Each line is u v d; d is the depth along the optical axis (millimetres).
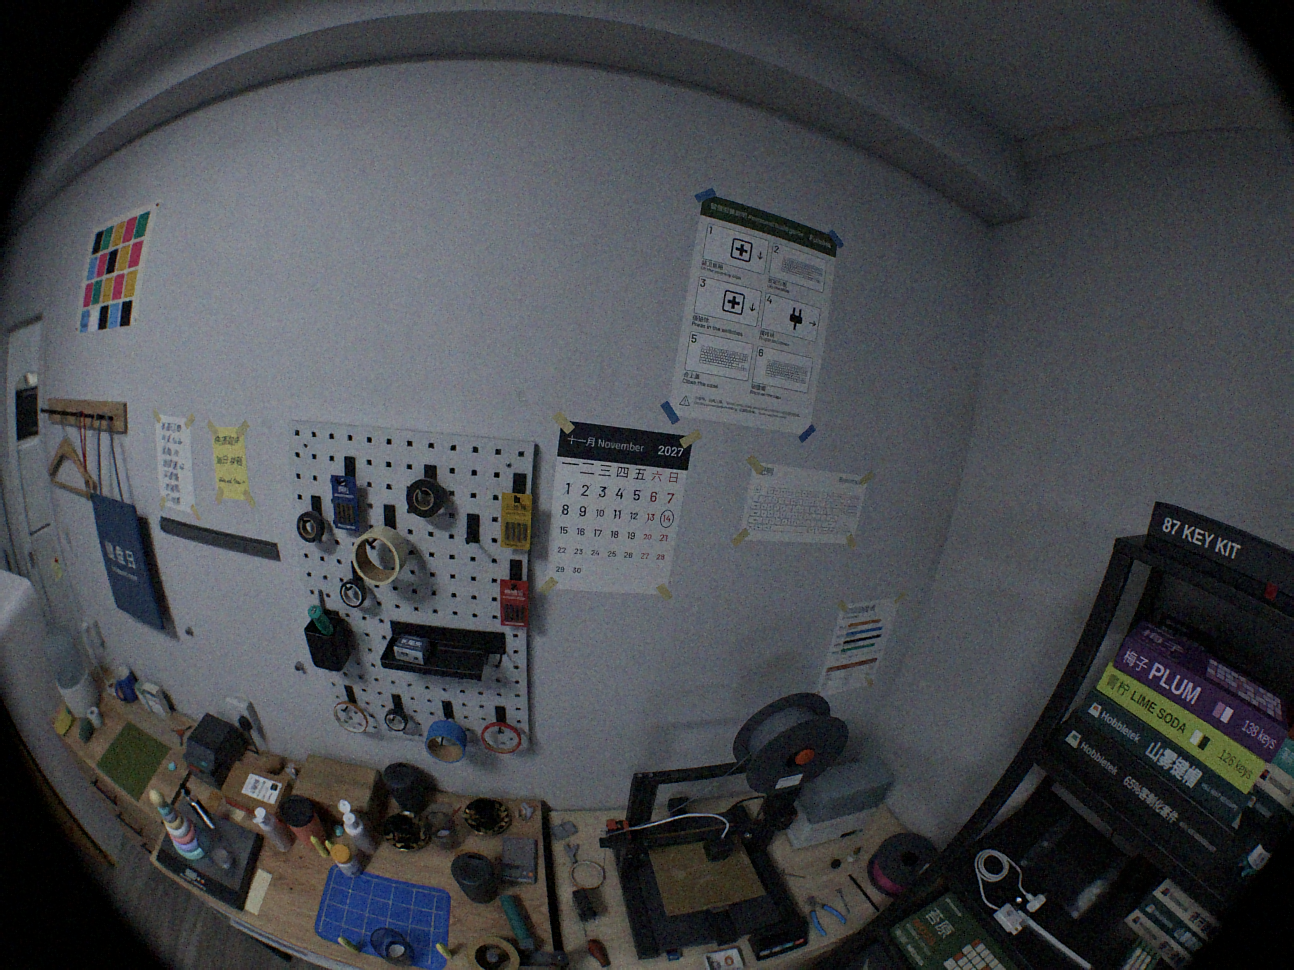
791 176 733
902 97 606
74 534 364
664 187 685
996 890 340
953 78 582
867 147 743
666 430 786
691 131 669
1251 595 140
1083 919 186
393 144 537
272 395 577
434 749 715
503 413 707
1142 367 512
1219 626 288
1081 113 455
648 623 865
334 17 310
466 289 645
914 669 1073
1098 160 501
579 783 929
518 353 692
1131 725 260
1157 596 446
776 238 755
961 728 854
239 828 386
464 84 540
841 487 910
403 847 609
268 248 509
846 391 863
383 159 540
